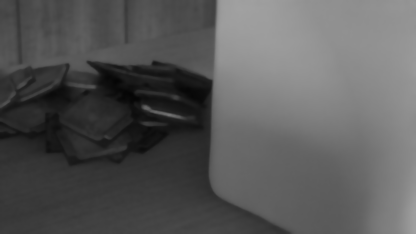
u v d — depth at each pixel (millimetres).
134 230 529
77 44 984
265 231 523
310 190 498
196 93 719
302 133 491
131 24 1016
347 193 474
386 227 454
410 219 452
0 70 852
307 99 482
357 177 464
